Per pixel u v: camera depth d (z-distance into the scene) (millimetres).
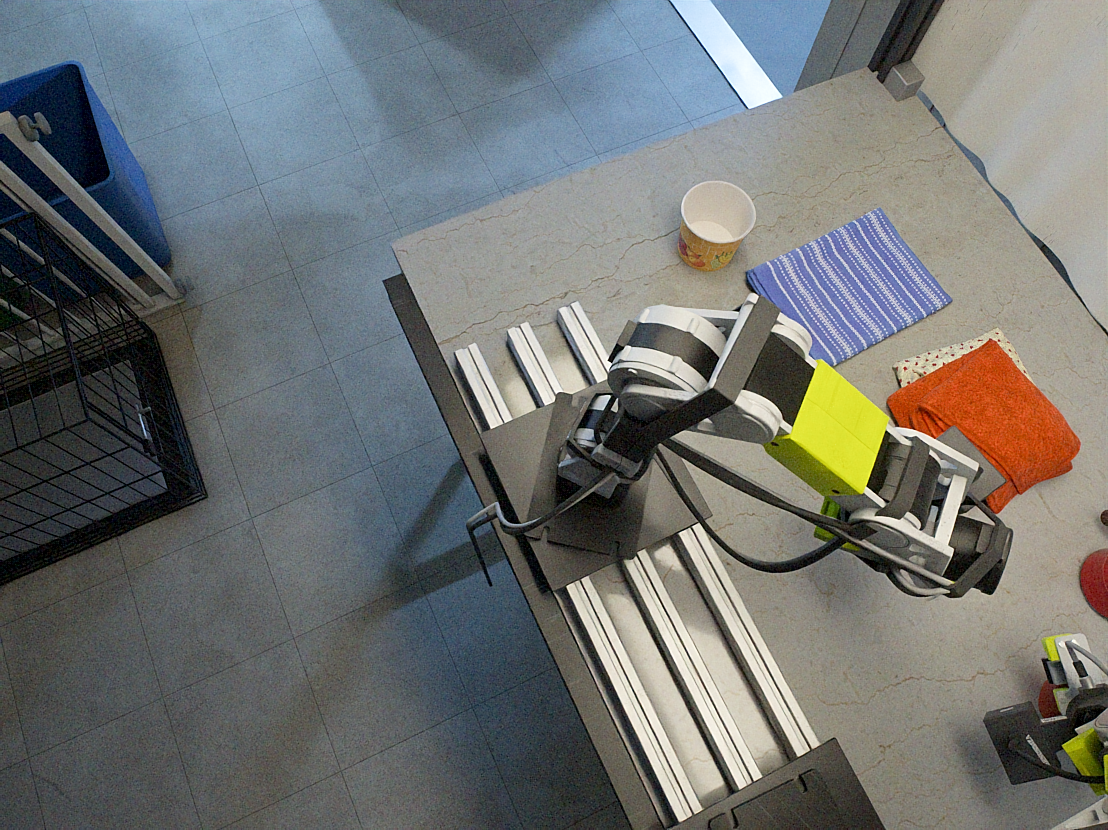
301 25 2303
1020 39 944
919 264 1015
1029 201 1036
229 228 2041
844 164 1086
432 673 1656
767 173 1077
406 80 2234
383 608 1702
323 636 1678
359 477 1807
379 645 1674
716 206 1009
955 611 867
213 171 2106
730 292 1007
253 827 1541
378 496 1792
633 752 808
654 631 845
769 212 1053
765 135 1101
